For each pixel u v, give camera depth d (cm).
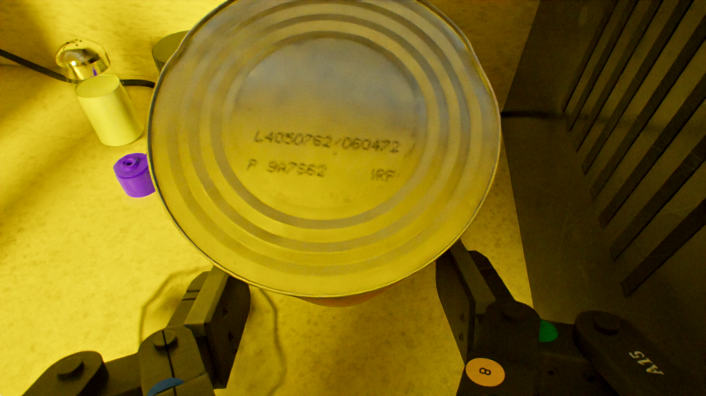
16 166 34.0
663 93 14.5
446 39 9.5
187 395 7.5
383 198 8.5
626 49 17.1
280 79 9.2
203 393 7.5
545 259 23.4
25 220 30.4
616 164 17.0
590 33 20.5
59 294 26.6
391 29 9.6
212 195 8.5
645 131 15.4
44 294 26.6
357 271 8.1
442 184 8.6
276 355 24.2
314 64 9.3
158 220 30.5
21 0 37.7
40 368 23.6
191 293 12.2
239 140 8.8
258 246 8.2
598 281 17.7
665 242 13.7
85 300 26.3
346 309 26.1
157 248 28.9
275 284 8.1
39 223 30.2
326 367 23.8
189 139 8.8
